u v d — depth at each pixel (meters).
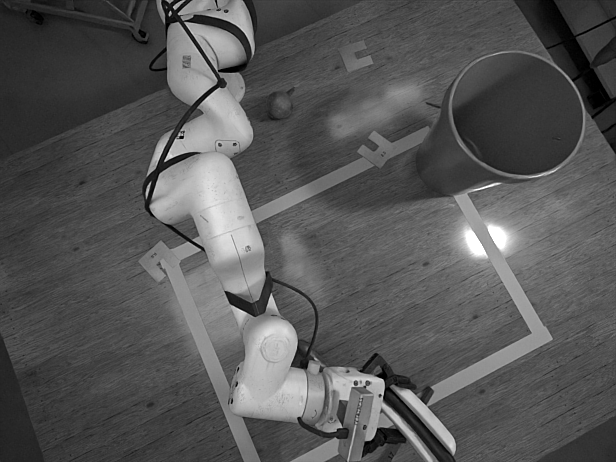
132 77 1.756
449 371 0.777
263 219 0.830
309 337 0.787
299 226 0.828
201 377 0.772
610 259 0.820
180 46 0.509
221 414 0.760
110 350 0.780
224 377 0.772
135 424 0.756
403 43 0.907
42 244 0.817
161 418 0.758
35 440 1.484
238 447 0.749
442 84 0.889
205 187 0.428
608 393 0.772
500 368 0.779
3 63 1.764
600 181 0.850
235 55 0.559
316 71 0.893
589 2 1.693
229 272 0.481
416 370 0.777
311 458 0.747
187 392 0.767
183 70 0.484
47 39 1.788
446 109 0.587
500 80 0.668
